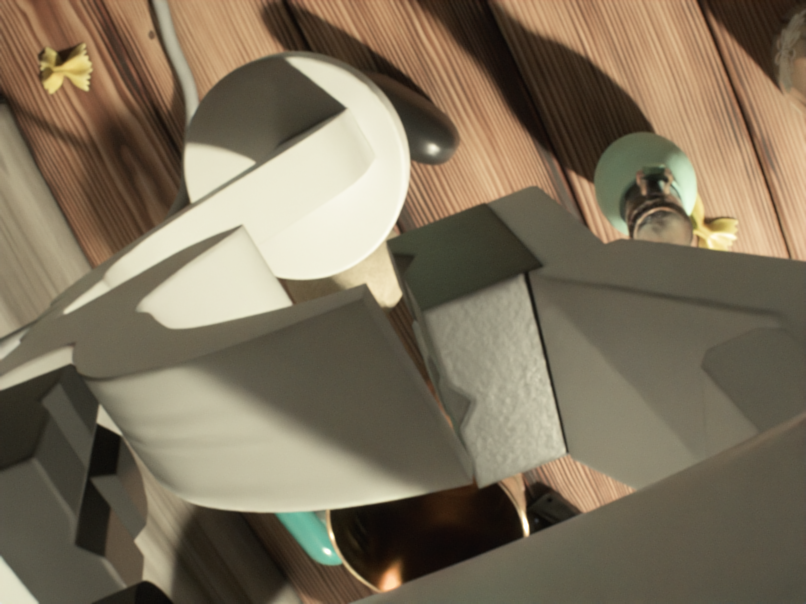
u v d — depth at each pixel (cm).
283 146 16.8
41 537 5.7
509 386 6.0
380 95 17.4
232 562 52.3
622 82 38.3
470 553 38.5
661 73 37.7
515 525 36.7
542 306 5.6
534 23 38.0
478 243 6.2
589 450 6.2
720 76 37.1
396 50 40.0
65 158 46.4
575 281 5.2
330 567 55.3
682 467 5.4
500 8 38.0
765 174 38.7
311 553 44.2
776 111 37.1
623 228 35.9
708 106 37.8
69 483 5.9
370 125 17.3
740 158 38.5
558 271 5.4
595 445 6.1
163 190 45.9
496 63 39.3
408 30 39.4
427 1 38.6
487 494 41.6
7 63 44.5
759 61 36.3
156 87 43.3
